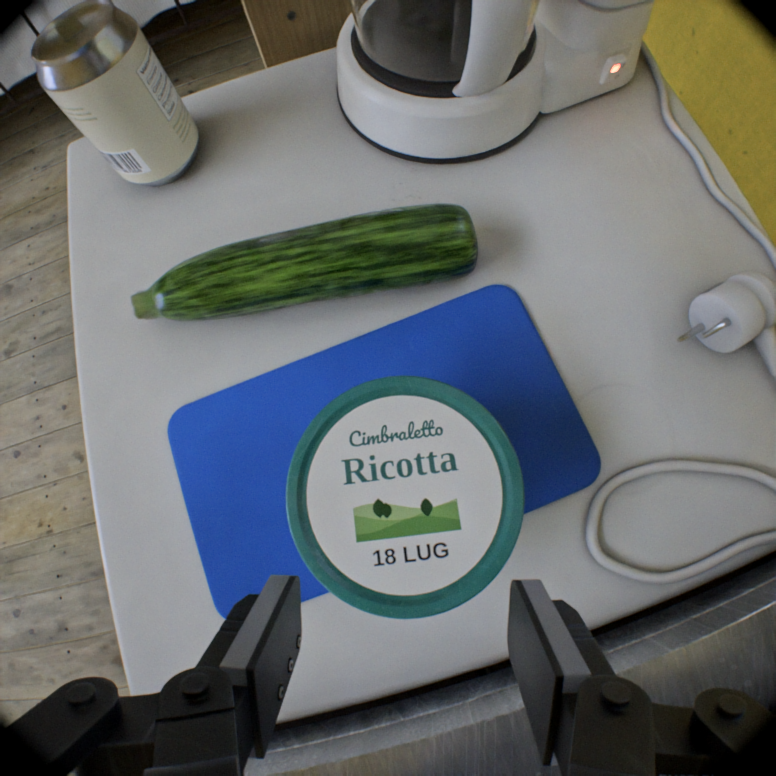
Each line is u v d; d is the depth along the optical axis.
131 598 0.239
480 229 0.281
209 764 0.051
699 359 0.250
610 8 0.238
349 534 0.180
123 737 0.063
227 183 0.306
